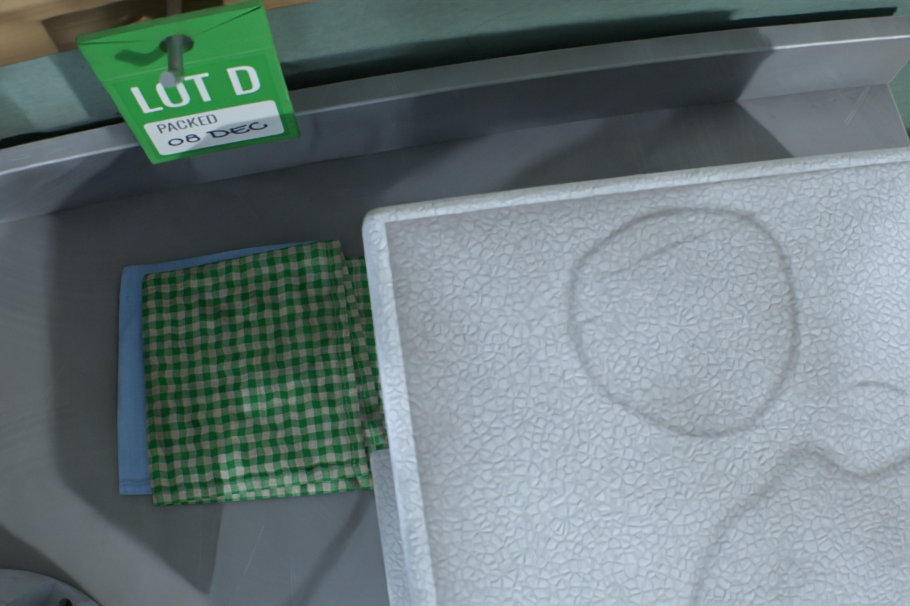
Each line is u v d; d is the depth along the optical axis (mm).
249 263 580
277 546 542
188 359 563
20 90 504
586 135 622
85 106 538
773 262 397
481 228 398
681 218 401
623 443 373
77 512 544
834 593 356
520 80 556
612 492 368
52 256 591
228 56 423
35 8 403
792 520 365
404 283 390
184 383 558
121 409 555
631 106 614
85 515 543
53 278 586
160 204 602
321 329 571
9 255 590
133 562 536
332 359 566
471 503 365
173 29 394
